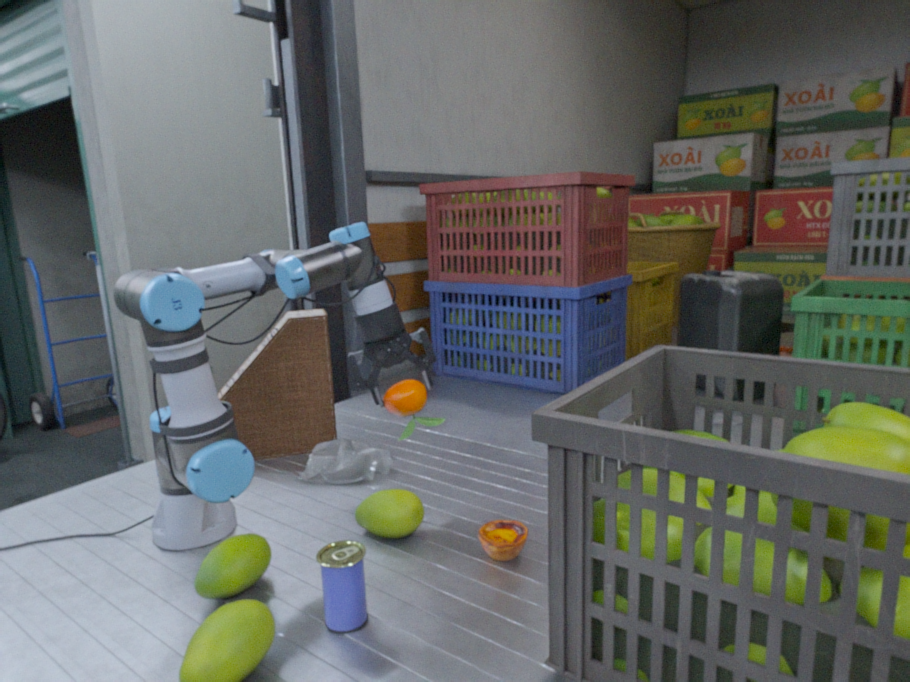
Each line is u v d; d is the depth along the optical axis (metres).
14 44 2.679
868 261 1.567
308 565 0.900
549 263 1.646
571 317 1.612
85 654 0.731
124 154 2.337
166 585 0.864
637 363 0.784
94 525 1.048
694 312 1.630
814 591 0.489
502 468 1.215
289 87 1.601
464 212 1.759
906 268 1.523
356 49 1.660
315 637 0.744
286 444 1.312
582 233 1.570
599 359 1.746
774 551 0.501
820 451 0.602
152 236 2.451
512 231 1.675
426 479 1.178
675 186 3.314
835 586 0.533
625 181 1.739
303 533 0.993
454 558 0.903
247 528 1.014
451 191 1.758
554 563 0.638
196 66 2.527
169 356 0.814
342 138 1.652
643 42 3.302
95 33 2.222
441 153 2.049
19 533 1.028
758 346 1.547
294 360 1.283
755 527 0.507
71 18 2.306
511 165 2.394
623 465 0.779
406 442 1.375
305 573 0.880
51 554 0.958
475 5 2.117
